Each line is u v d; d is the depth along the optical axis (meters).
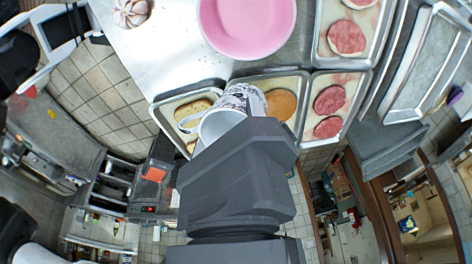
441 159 0.505
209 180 0.102
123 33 0.169
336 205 2.794
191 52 0.221
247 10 0.165
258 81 0.274
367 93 0.275
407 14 0.100
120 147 1.752
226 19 0.175
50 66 0.178
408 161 1.447
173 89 0.276
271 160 0.100
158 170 1.322
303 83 0.271
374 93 0.252
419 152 0.830
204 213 0.084
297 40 0.210
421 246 1.718
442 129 0.552
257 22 0.180
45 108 0.824
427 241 1.572
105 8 0.126
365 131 0.723
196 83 0.272
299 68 0.255
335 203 2.690
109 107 1.210
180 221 0.100
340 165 2.469
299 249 0.061
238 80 0.251
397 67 0.188
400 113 0.281
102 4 0.119
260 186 0.073
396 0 0.098
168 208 1.433
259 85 0.282
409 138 0.490
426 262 1.105
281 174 0.101
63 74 0.782
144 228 1.957
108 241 1.503
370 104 0.278
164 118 0.329
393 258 0.992
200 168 0.114
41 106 0.773
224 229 0.074
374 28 0.164
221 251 0.051
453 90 0.180
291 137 0.113
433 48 0.120
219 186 0.091
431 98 0.209
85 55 0.743
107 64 0.868
